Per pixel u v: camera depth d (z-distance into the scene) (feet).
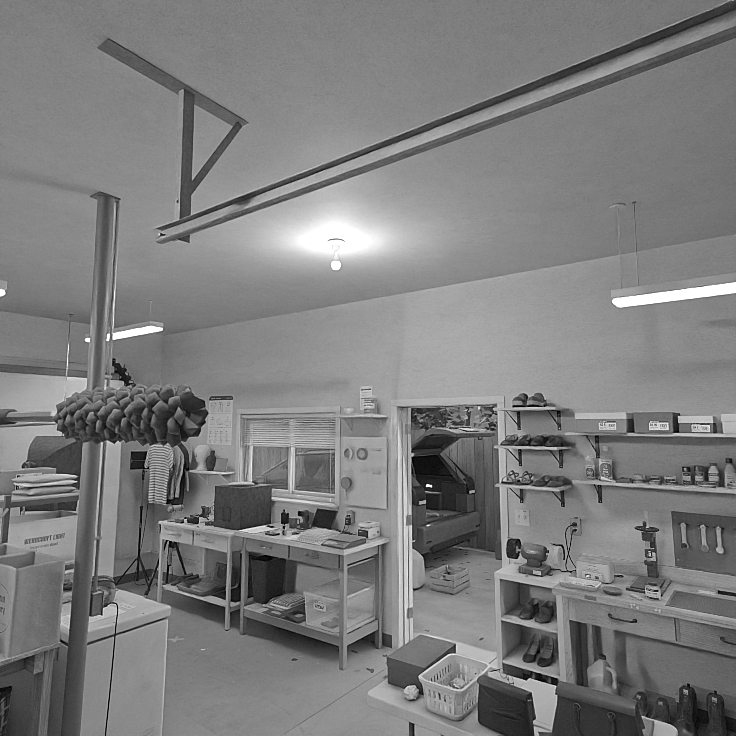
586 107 6.645
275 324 18.912
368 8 5.085
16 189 8.975
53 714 8.729
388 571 15.154
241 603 15.905
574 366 12.616
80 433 2.436
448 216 10.012
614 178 8.523
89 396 2.436
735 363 10.774
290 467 18.150
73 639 8.259
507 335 13.681
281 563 16.563
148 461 20.343
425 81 6.133
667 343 11.514
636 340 11.878
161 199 9.305
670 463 11.275
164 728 10.999
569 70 3.463
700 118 6.910
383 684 7.672
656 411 11.516
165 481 19.576
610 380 12.118
